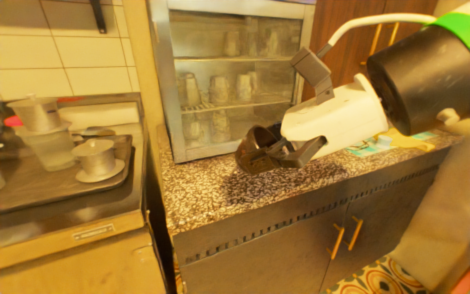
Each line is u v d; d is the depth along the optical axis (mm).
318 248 724
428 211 966
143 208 372
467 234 848
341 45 695
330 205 634
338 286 1037
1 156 486
